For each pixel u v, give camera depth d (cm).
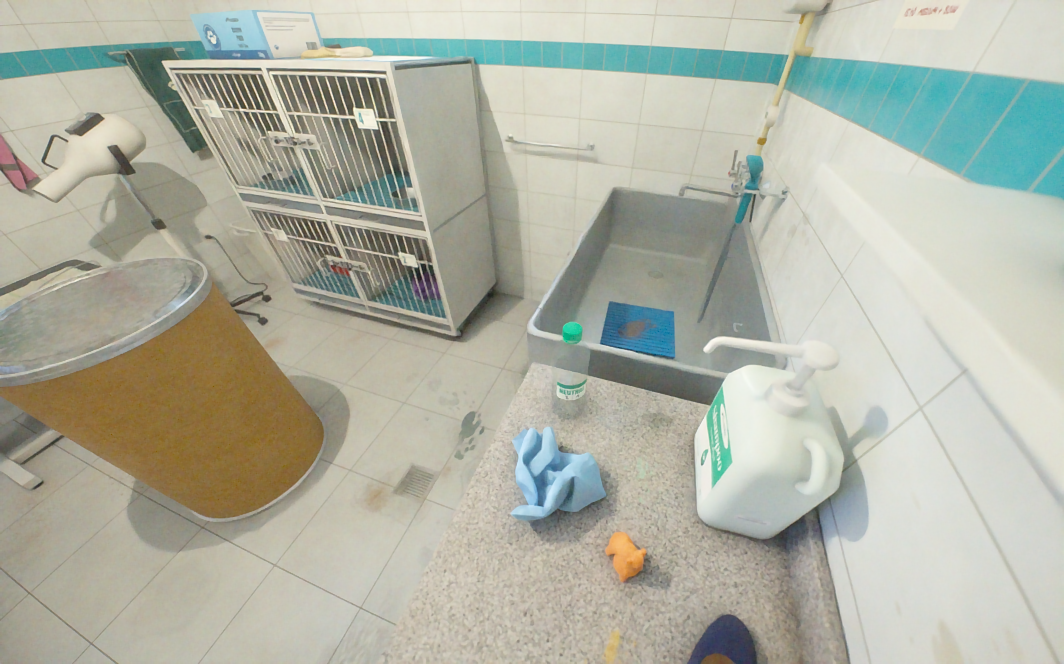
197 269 109.1
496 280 244.7
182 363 95.5
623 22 137.7
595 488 54.5
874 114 58.2
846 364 52.0
